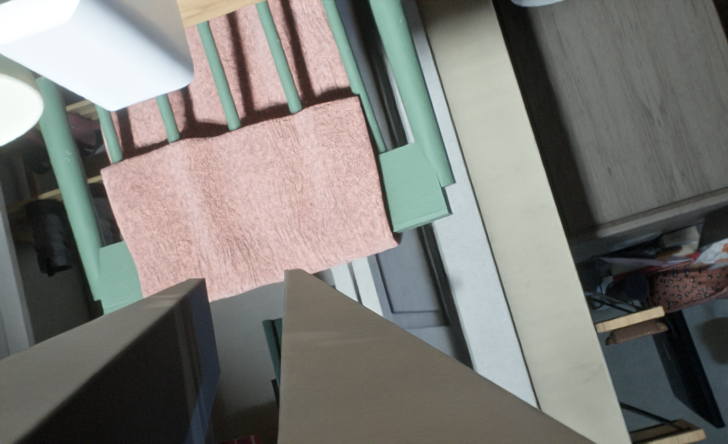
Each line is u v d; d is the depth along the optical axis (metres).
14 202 2.615
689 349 3.043
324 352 0.066
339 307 0.077
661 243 2.610
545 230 1.877
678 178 2.189
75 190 1.016
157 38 0.332
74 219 1.016
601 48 2.254
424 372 0.060
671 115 2.208
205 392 0.090
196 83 1.053
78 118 2.430
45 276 2.659
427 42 1.946
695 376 3.041
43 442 0.059
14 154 2.595
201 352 0.089
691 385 3.041
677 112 2.206
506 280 1.880
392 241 0.943
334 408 0.056
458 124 1.934
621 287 2.798
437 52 1.959
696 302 2.785
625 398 4.351
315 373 0.062
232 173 0.991
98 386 0.067
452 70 1.949
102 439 0.068
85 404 0.065
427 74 1.937
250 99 1.040
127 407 0.072
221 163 0.995
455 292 1.875
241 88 1.043
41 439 0.059
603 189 2.216
